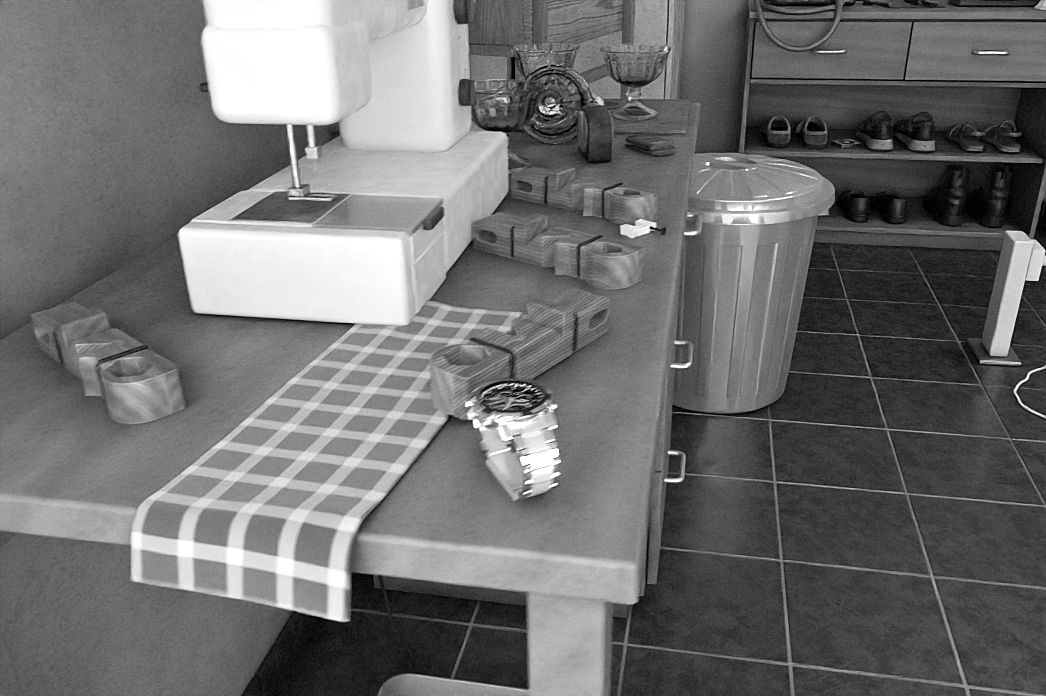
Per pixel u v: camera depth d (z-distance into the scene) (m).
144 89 0.976
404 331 0.725
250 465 0.555
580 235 0.844
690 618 1.520
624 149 1.267
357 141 0.959
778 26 2.854
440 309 0.761
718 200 1.878
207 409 0.622
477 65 2.679
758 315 2.001
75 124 0.874
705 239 1.924
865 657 1.434
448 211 0.823
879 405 2.154
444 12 0.896
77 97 0.874
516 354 0.620
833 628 1.493
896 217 3.101
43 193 0.838
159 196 1.016
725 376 2.069
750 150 3.074
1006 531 1.713
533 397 0.524
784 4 2.967
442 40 0.905
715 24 3.287
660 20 2.585
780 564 1.642
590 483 0.534
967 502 1.798
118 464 0.562
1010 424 2.062
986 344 2.371
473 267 0.860
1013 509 1.775
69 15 0.855
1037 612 1.517
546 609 0.508
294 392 0.638
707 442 2.017
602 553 0.476
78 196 0.885
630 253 0.798
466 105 0.964
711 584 1.595
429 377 0.655
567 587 0.481
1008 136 3.126
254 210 0.772
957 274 2.893
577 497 0.521
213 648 1.204
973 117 3.236
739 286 1.958
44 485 0.542
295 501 0.517
